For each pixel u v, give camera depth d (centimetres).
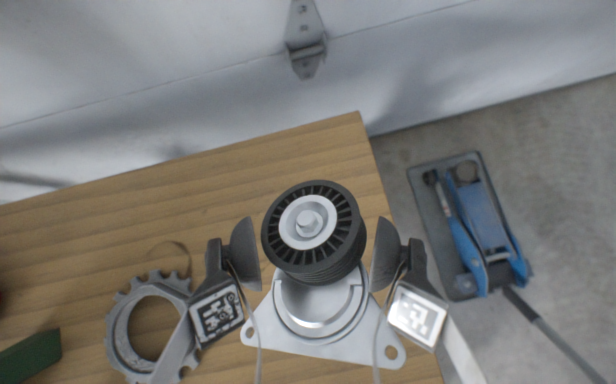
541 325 67.7
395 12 38.1
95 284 31.3
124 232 32.1
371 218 30.6
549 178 93.9
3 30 26.6
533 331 86.3
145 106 44.9
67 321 30.8
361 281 13.6
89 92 38.2
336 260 12.3
